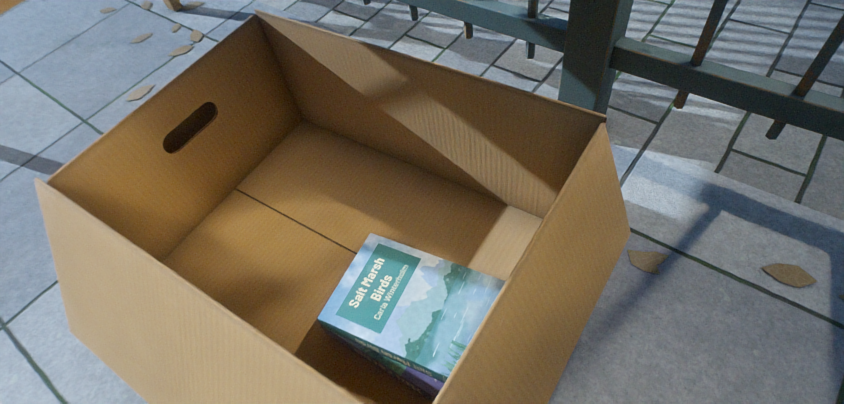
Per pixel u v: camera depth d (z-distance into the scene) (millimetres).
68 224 513
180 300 430
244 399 425
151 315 472
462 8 723
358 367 575
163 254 702
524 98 510
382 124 706
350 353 586
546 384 464
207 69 643
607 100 716
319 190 741
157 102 603
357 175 748
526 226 655
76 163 551
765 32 816
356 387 561
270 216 725
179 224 705
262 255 686
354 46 606
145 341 500
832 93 721
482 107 559
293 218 717
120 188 607
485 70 856
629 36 857
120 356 553
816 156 662
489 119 568
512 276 391
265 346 379
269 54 721
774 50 789
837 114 508
